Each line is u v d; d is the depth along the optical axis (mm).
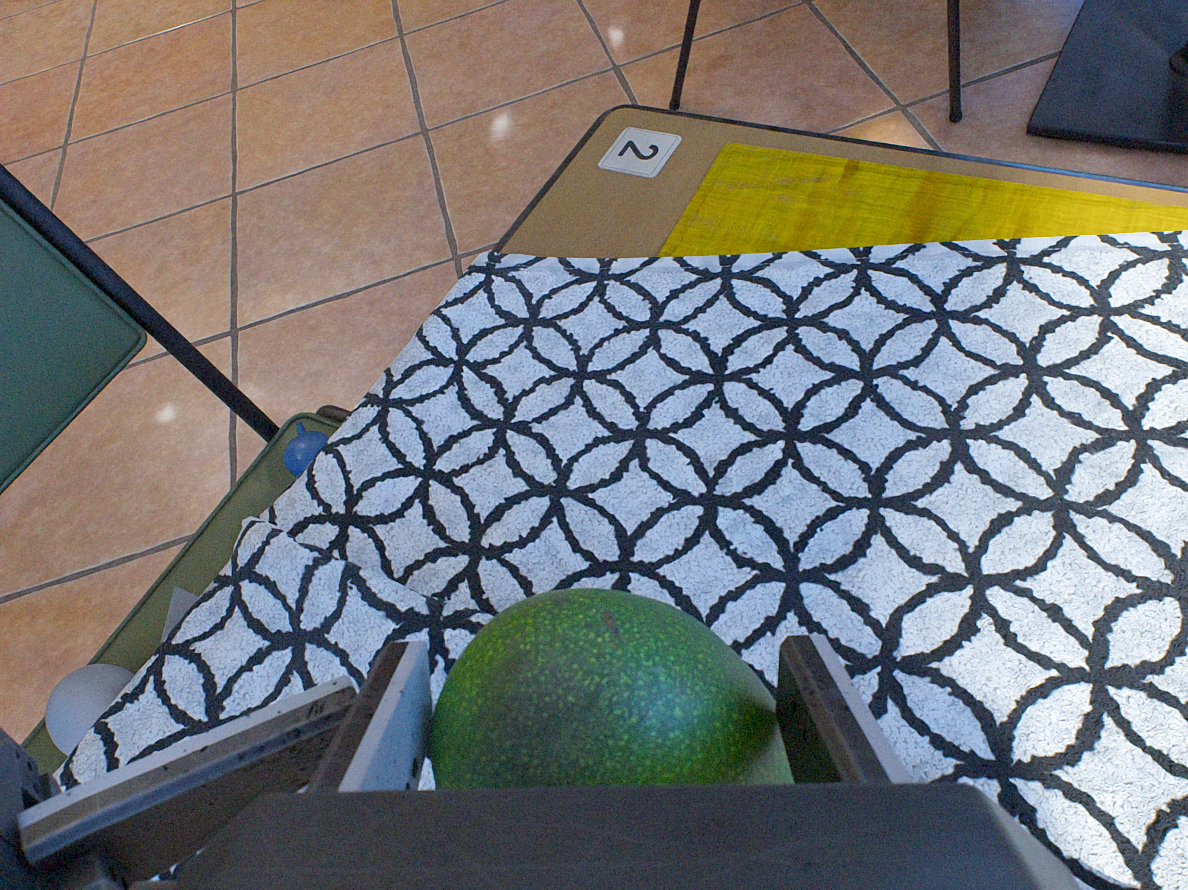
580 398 399
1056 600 303
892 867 93
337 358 1504
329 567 345
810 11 1839
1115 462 328
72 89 2309
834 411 367
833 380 376
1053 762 274
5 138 2219
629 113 531
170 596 699
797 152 476
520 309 443
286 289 1644
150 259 1788
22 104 2313
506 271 461
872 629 309
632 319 422
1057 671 289
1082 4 1627
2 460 624
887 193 443
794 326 399
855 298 401
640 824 100
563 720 148
